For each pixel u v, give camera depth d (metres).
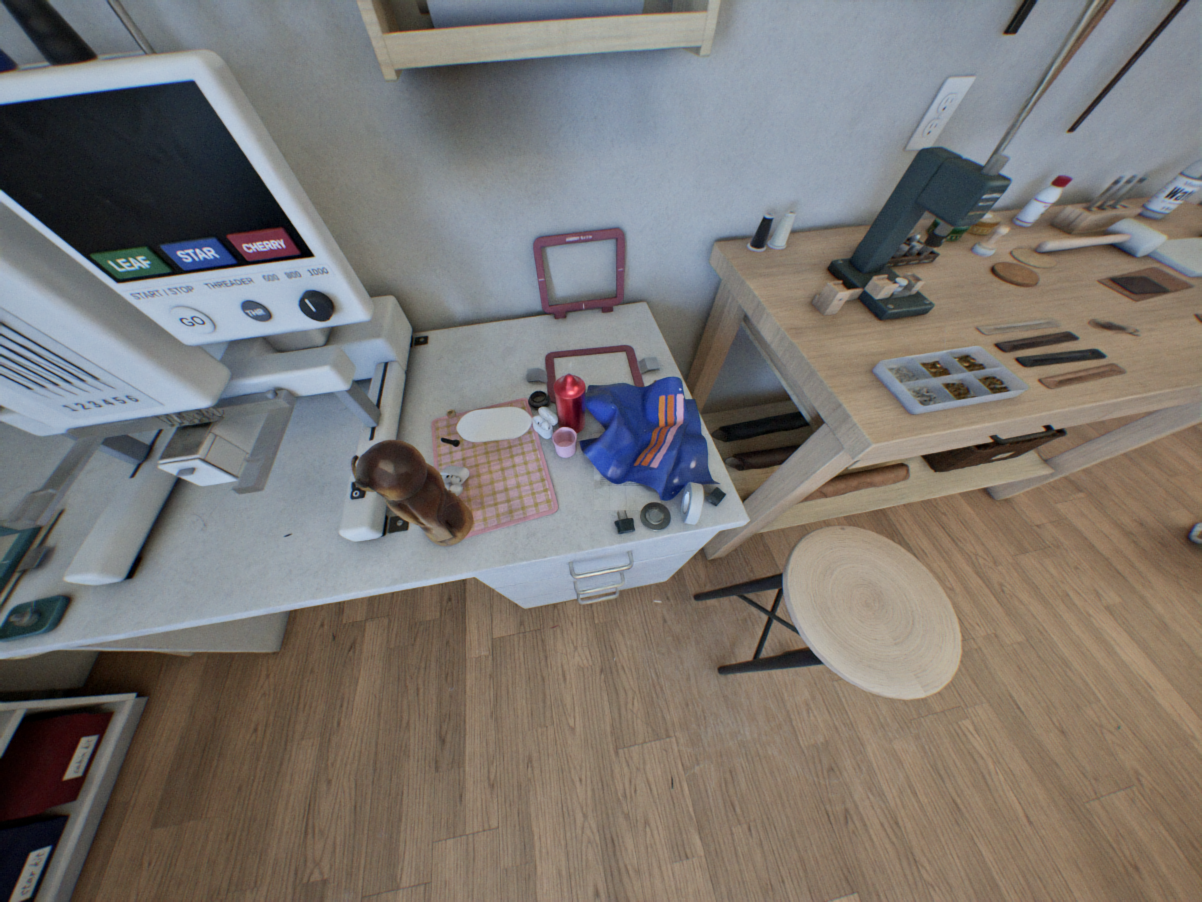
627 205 0.737
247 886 0.855
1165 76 0.683
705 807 0.916
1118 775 0.907
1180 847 0.823
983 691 1.030
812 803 0.912
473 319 0.909
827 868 0.844
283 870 0.871
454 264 0.779
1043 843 0.845
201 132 0.228
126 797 0.954
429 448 0.676
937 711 1.009
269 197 0.265
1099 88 0.685
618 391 0.704
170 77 0.206
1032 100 0.444
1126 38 0.619
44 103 0.204
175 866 0.876
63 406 0.373
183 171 0.243
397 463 0.397
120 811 0.937
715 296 0.982
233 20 0.448
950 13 0.558
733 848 0.871
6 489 0.652
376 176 0.620
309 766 0.988
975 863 0.834
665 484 0.568
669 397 0.653
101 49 0.446
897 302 0.628
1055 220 0.811
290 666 1.131
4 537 0.590
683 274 0.904
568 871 0.859
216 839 0.905
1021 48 0.611
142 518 0.570
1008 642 1.098
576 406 0.598
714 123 0.639
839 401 0.533
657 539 0.569
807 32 0.554
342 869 0.870
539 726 1.027
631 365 0.781
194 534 0.590
